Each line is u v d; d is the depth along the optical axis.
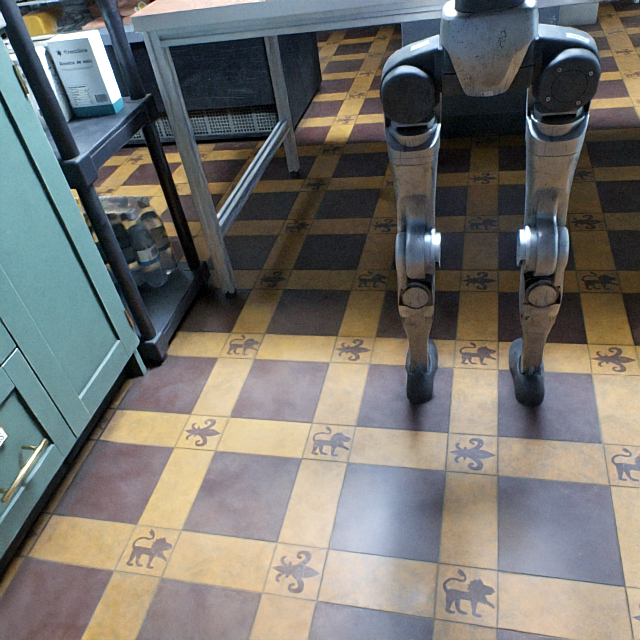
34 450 1.093
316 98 2.891
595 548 1.029
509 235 1.778
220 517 1.189
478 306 1.556
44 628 1.069
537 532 1.067
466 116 2.300
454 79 0.881
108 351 1.373
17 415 1.106
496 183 2.020
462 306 1.565
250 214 2.115
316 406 1.376
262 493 1.217
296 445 1.298
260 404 1.407
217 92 2.481
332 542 1.112
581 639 0.925
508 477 1.160
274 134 2.065
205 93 2.496
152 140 1.500
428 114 0.938
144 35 1.280
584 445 1.189
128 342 1.436
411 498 1.157
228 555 1.123
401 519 1.126
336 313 1.622
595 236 1.709
